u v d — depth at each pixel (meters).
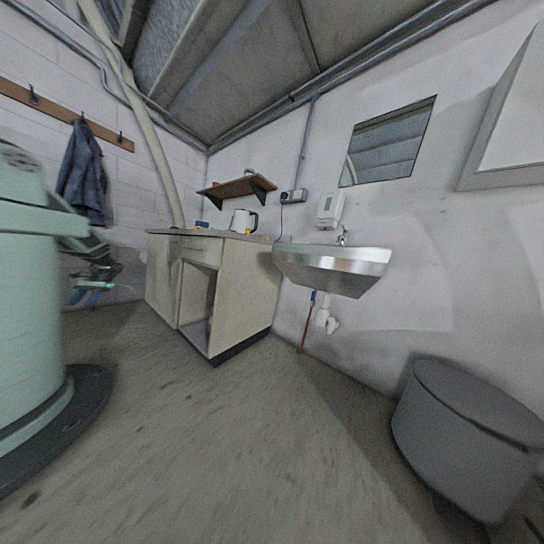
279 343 0.973
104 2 0.863
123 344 0.805
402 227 0.631
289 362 0.814
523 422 0.337
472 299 0.524
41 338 0.386
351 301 0.755
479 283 0.514
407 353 0.631
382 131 0.656
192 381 0.637
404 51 0.613
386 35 0.609
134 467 0.383
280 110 0.937
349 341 0.766
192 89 0.921
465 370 0.537
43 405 0.409
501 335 0.490
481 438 0.340
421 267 0.599
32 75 0.767
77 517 0.308
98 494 0.337
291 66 0.781
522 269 0.464
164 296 0.930
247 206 1.190
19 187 0.336
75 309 1.084
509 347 0.481
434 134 0.568
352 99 0.730
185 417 0.504
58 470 0.364
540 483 0.442
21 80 0.750
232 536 0.306
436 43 0.559
